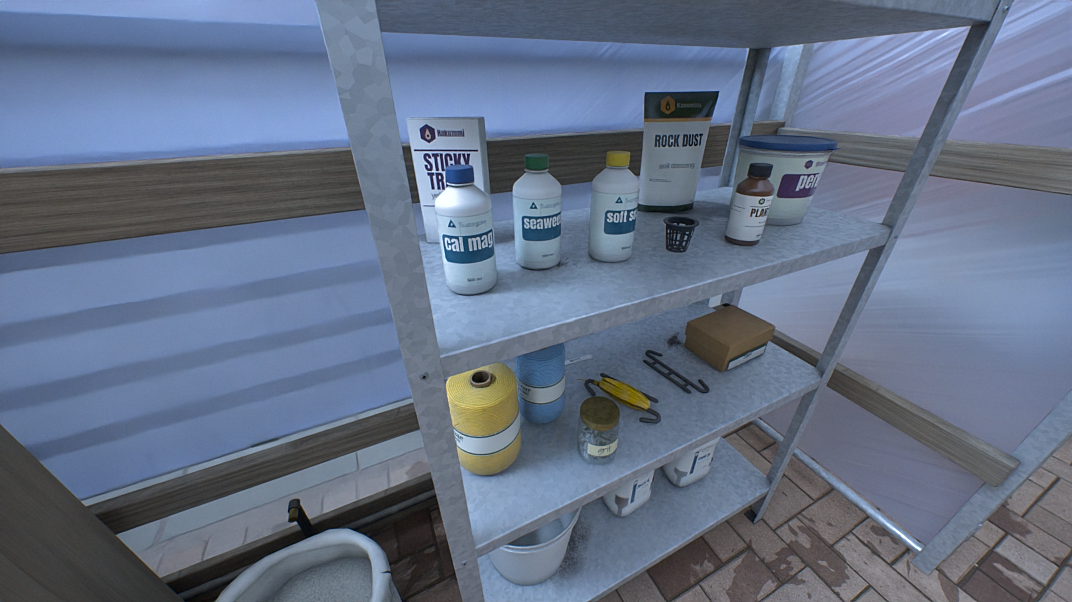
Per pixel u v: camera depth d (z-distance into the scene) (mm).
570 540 996
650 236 701
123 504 781
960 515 969
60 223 557
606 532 1013
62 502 644
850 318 814
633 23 527
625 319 492
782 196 715
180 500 826
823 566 1094
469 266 481
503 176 823
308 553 834
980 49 571
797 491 1297
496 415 613
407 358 370
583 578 918
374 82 260
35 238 552
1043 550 1123
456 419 623
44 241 558
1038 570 1078
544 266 569
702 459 1077
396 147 284
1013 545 1137
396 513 1131
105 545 705
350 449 965
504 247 661
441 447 444
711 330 931
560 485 666
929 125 661
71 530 648
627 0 391
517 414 666
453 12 438
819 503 1259
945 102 637
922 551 1065
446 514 503
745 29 594
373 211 297
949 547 1005
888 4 449
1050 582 1056
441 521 1222
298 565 836
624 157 533
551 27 550
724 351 892
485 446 636
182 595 937
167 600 821
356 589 826
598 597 896
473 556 576
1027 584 1048
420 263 332
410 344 364
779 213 732
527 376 724
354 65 251
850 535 1169
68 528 643
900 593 1033
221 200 627
